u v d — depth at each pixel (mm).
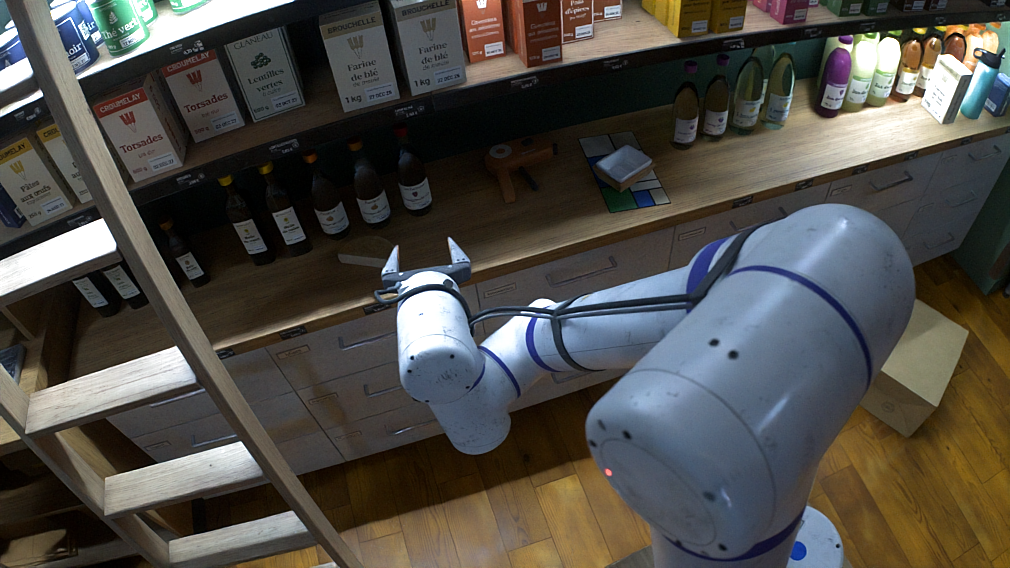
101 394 890
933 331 1799
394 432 1699
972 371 1923
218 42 898
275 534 1249
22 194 954
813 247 389
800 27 1246
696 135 1585
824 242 390
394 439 1800
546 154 1538
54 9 803
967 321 2063
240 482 1061
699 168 1499
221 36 893
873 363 366
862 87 1551
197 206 1429
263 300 1325
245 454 1096
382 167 1544
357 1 935
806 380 333
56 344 1250
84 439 1257
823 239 392
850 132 1573
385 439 1784
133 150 1002
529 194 1475
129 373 914
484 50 1177
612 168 1478
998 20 1394
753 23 1258
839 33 1291
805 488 369
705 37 1217
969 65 1622
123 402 878
